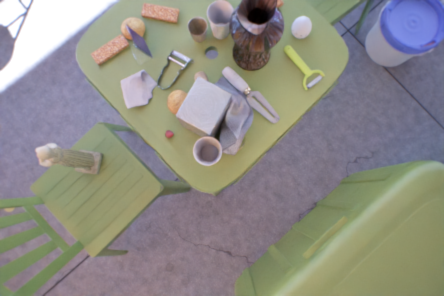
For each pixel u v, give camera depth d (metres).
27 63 1.756
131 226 1.641
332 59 1.010
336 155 1.682
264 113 0.981
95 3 1.799
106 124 1.294
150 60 1.012
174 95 0.961
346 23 1.776
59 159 0.978
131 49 1.017
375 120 1.705
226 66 1.008
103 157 1.244
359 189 1.322
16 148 1.696
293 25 0.977
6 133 1.706
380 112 1.711
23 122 1.714
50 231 1.135
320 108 1.715
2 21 1.788
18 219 1.071
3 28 1.783
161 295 1.597
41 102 1.727
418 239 1.015
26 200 1.160
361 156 1.681
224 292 1.597
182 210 1.650
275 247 1.504
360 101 1.719
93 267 1.616
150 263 1.617
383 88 1.728
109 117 1.715
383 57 1.661
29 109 1.723
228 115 0.940
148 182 1.230
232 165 0.969
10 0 1.804
